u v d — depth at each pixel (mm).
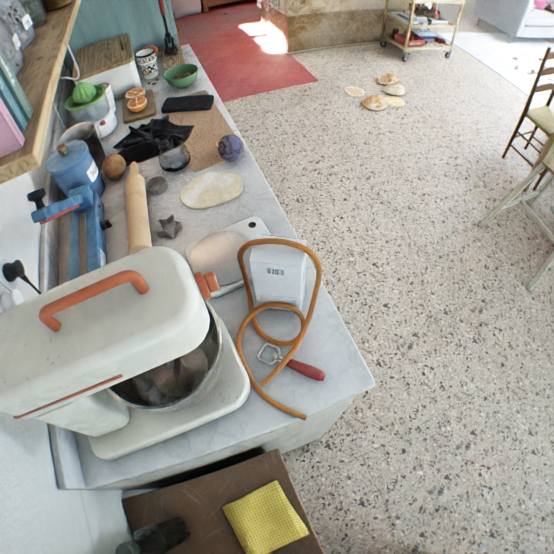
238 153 951
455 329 1638
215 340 611
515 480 1214
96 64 1140
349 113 2636
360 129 2516
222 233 822
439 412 1422
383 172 2251
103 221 828
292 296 666
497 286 1761
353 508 1222
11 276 558
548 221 2016
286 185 2195
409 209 2070
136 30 1380
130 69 1173
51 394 354
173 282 404
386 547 1121
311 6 2901
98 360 356
